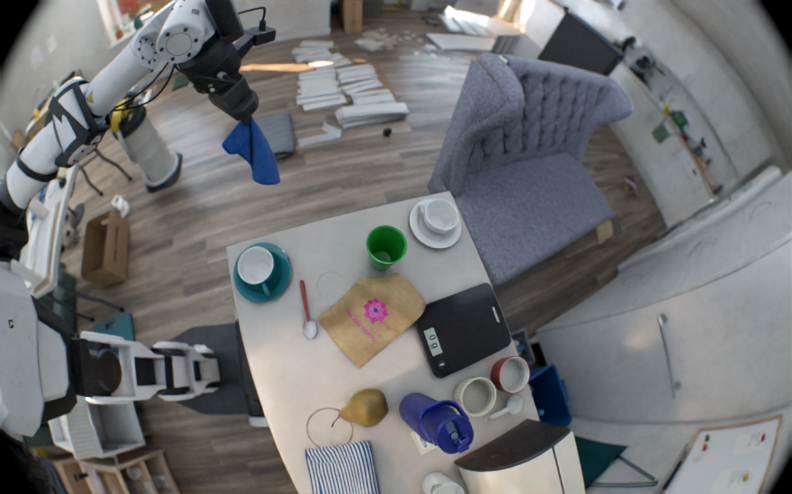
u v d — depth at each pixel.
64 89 0.115
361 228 0.678
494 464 0.433
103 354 0.344
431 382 0.579
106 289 1.145
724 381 0.387
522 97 0.738
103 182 1.363
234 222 1.525
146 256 1.309
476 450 0.527
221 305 1.344
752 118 0.825
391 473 0.486
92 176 1.343
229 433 1.102
